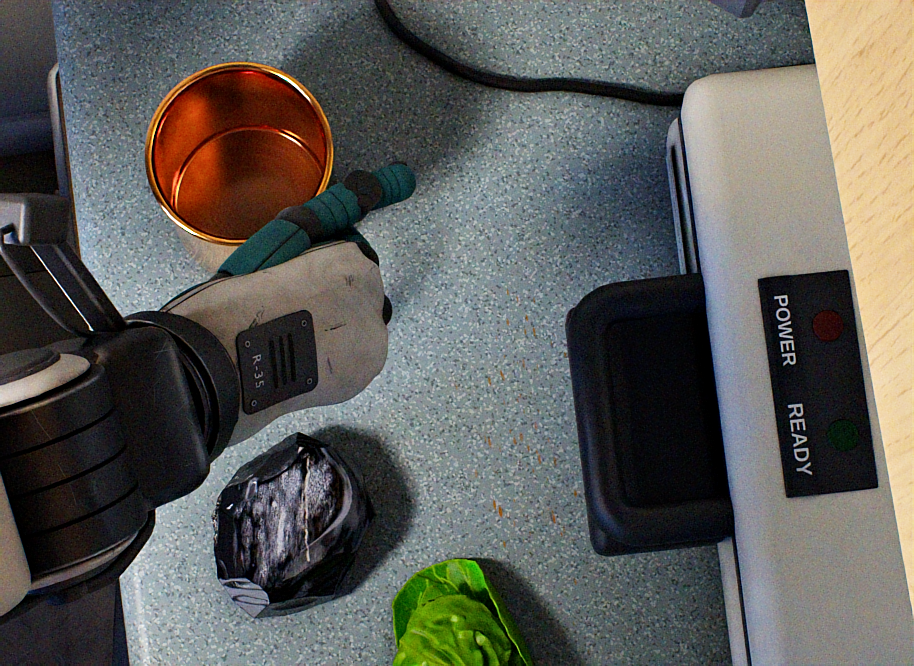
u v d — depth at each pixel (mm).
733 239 1150
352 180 1057
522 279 1259
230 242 1157
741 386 1139
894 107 620
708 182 1157
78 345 938
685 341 1199
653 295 1163
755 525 1128
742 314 1143
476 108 1274
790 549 1123
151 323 960
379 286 1036
